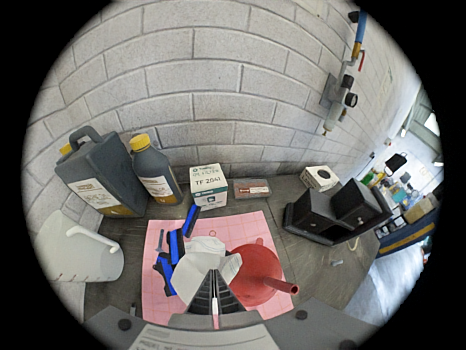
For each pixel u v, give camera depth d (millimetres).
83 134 74
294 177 461
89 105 87
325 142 363
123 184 180
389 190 2248
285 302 127
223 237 252
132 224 223
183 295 116
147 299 98
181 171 343
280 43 110
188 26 68
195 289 130
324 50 98
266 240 253
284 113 254
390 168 264
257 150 342
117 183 159
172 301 115
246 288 123
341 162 533
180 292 119
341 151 437
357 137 366
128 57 71
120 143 170
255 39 106
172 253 180
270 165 409
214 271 98
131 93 131
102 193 133
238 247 229
